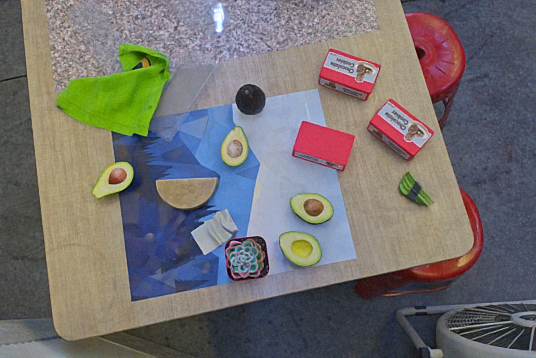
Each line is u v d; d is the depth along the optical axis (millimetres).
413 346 1795
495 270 1857
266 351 1796
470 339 1337
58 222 1156
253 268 1053
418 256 1129
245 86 1137
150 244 1141
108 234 1148
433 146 1192
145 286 1119
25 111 2027
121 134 1206
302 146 1143
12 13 2137
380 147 1192
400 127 1152
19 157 1980
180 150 1195
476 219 1441
